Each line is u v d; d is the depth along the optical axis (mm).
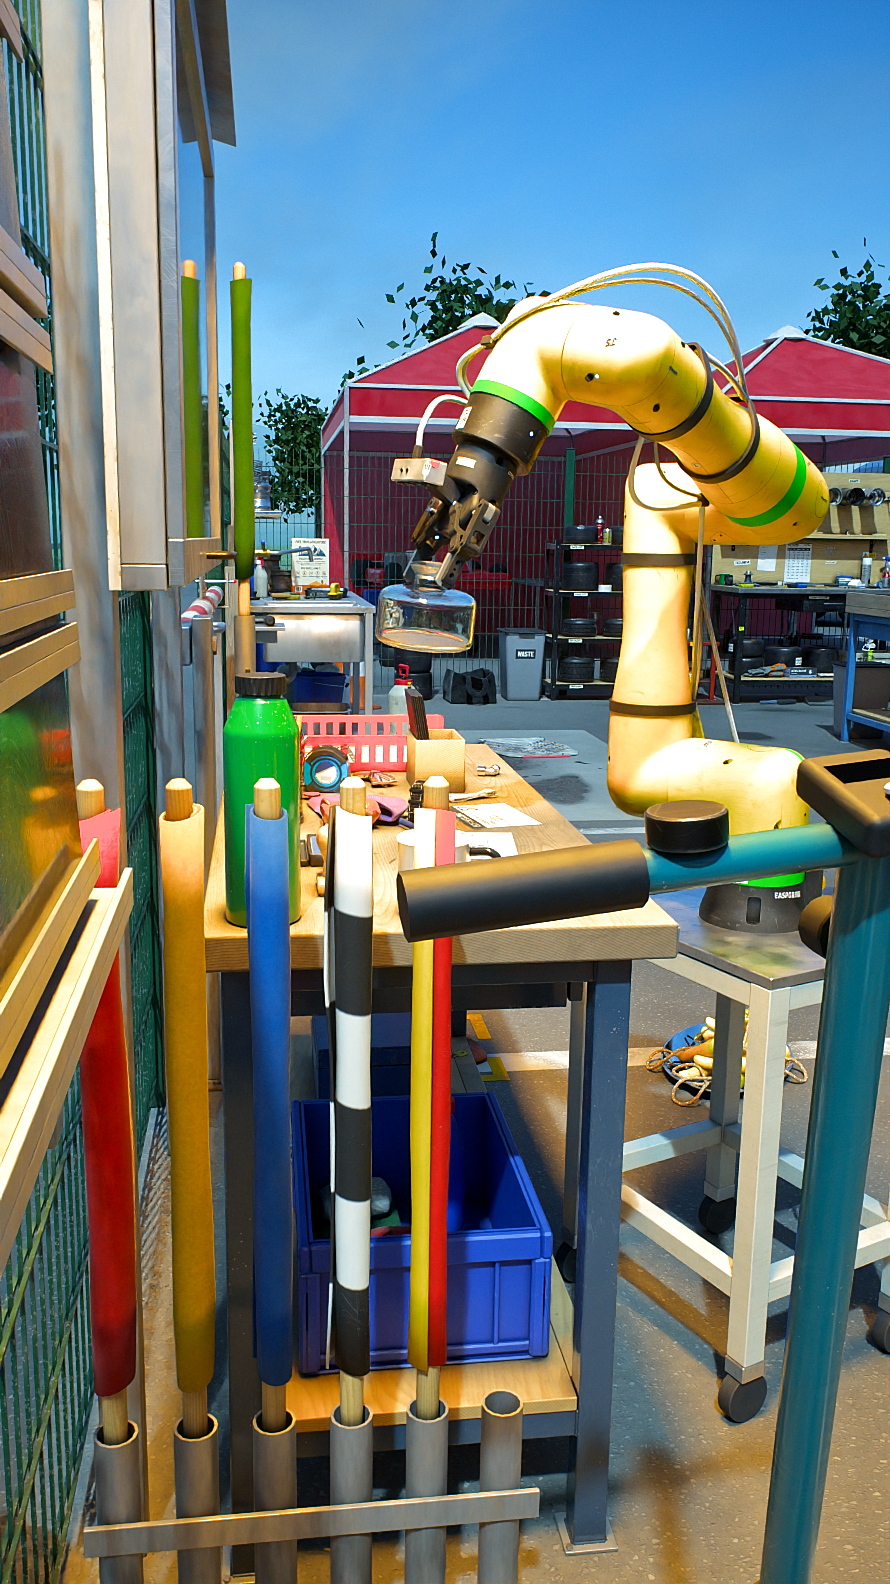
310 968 1300
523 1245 1506
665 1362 1861
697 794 1812
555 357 1408
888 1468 1654
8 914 661
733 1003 2118
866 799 579
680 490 1650
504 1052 2977
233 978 1322
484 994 1577
